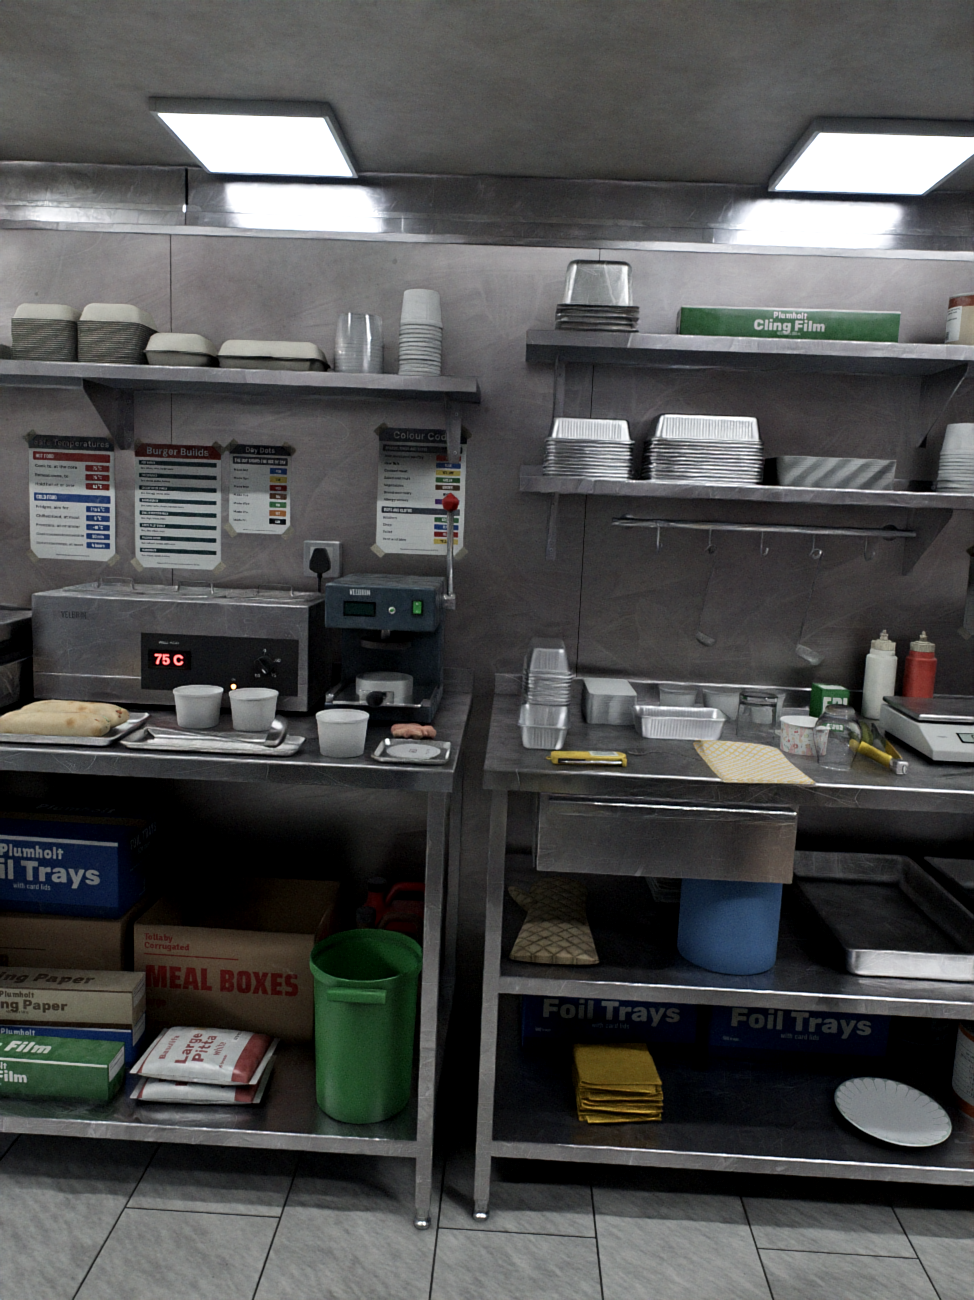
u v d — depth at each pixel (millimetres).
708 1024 2124
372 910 2092
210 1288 1644
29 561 2344
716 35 2604
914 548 2205
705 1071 2050
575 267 2019
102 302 2251
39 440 2301
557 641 2148
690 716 2010
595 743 1877
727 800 1668
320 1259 1716
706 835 1691
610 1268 1723
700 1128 1859
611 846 1700
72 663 1990
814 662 2201
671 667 2324
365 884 2430
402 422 2265
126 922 2082
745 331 2075
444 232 3823
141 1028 2003
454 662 2342
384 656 2091
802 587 2286
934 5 2407
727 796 1667
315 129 3278
